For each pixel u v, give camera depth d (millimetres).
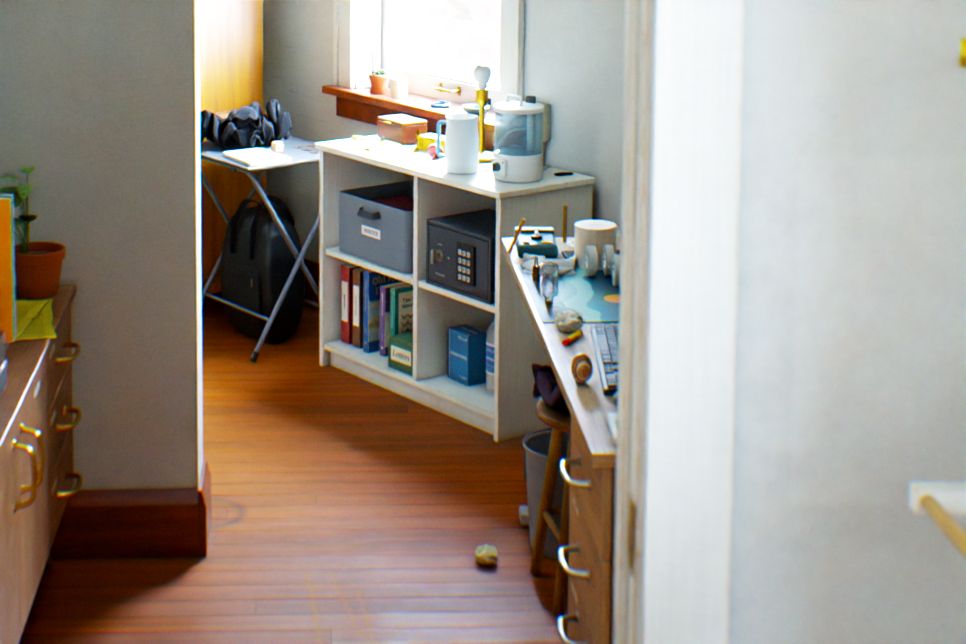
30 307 4363
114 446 4681
